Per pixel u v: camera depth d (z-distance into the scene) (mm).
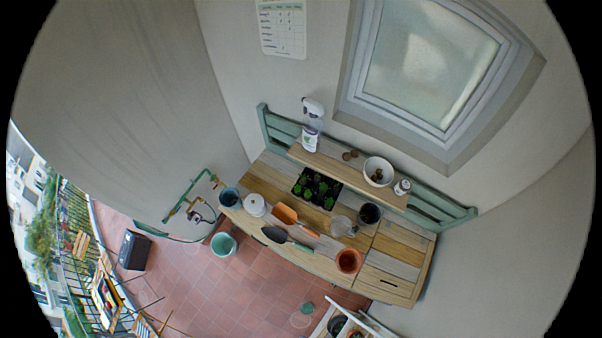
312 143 661
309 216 904
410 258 754
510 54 159
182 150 906
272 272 1443
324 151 731
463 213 573
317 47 481
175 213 951
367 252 807
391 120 733
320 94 643
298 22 427
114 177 504
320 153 725
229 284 1350
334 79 555
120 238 1408
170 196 932
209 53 727
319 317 1202
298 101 736
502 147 301
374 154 741
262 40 545
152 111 609
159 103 627
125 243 1095
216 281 1353
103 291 478
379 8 383
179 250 1479
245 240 1601
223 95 1003
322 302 1286
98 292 445
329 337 955
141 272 1241
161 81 577
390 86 636
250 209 829
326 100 653
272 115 855
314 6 359
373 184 599
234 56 679
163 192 864
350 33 429
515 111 200
